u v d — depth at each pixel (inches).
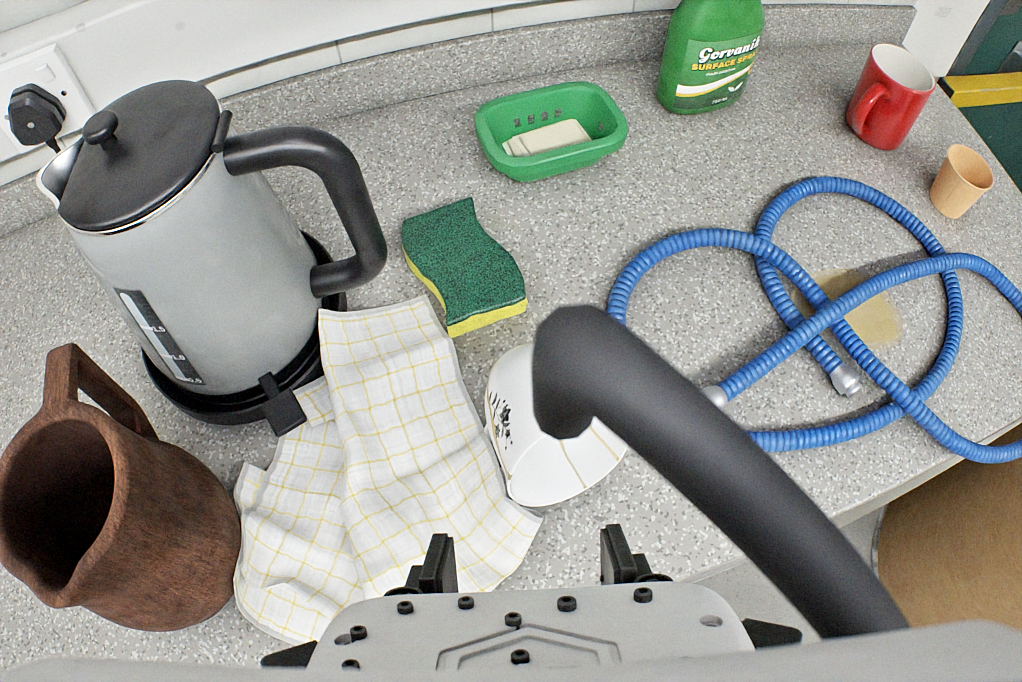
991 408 18.87
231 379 17.37
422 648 5.14
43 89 16.37
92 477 14.61
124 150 12.47
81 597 10.06
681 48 21.78
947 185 21.68
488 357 19.93
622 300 20.14
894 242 22.05
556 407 2.42
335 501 17.48
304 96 23.22
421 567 8.53
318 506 17.44
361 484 16.85
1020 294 20.31
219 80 21.48
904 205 22.93
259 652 15.83
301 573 16.63
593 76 25.77
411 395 18.94
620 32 24.71
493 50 24.00
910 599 43.72
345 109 24.47
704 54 21.72
